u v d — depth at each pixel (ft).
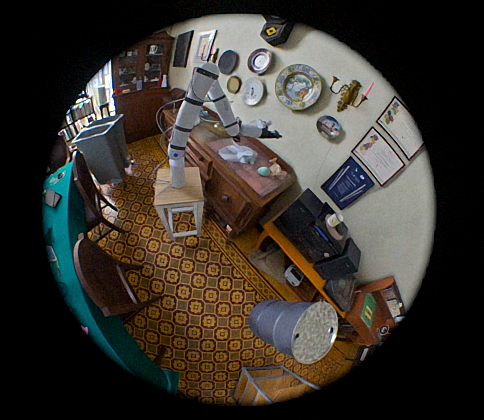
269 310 3.018
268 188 2.627
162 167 5.840
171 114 3.461
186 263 4.018
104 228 3.437
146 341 2.114
